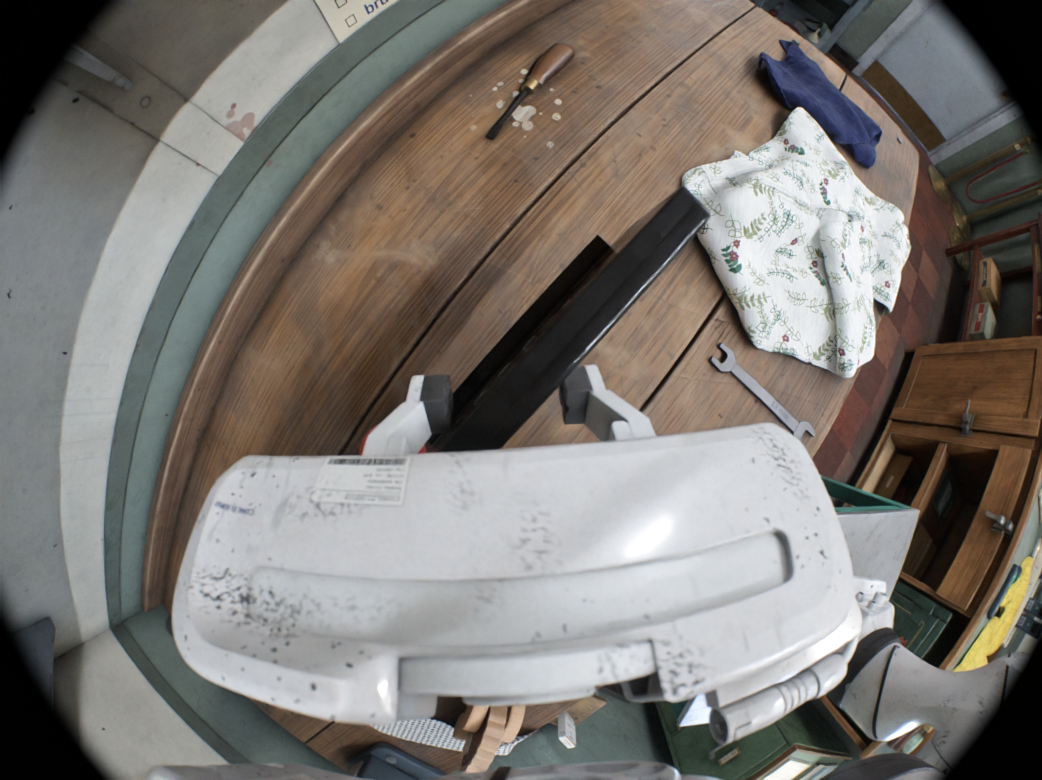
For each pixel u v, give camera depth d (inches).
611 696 43.07
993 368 20.39
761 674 2.31
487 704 2.19
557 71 11.62
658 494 3.45
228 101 5.84
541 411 12.50
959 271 40.08
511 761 23.74
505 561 2.99
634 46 11.77
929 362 34.95
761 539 3.05
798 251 11.04
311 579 2.81
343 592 2.76
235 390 13.28
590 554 3.03
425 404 5.07
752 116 11.56
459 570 2.92
